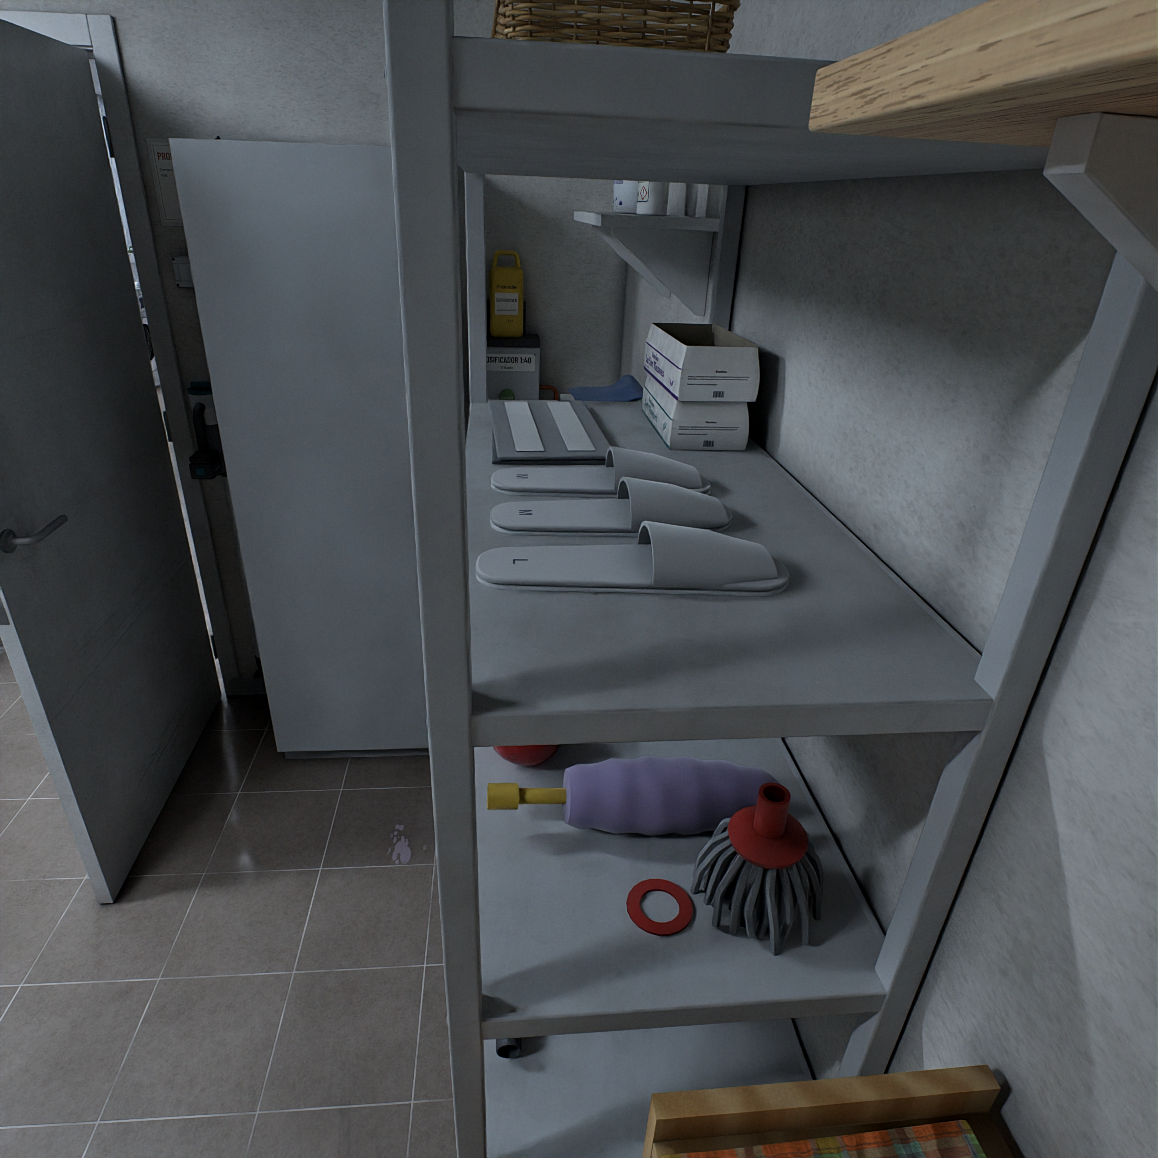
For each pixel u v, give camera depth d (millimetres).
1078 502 468
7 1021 1687
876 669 570
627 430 1149
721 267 1207
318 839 2214
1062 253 512
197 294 1793
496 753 976
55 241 1751
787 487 940
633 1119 876
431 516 433
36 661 1658
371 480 2044
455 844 552
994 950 590
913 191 697
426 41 330
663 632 608
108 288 2001
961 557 631
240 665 2777
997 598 585
